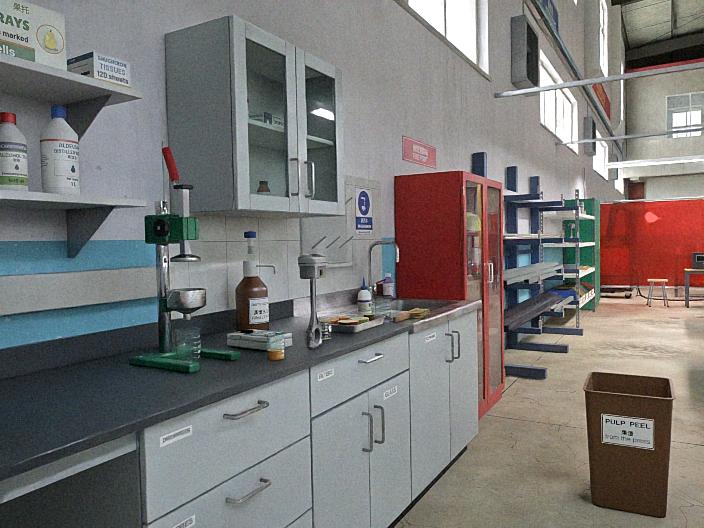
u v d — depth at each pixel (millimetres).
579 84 5141
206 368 1519
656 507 2325
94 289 1632
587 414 2429
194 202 1871
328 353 1690
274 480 1491
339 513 1785
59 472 986
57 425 1059
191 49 1849
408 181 3458
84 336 1635
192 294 1554
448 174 3326
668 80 21019
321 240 2640
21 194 1251
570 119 10539
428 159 4018
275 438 1495
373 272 3263
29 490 940
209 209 1838
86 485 1220
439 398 2562
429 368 2455
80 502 1234
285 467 1534
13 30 1255
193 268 2028
